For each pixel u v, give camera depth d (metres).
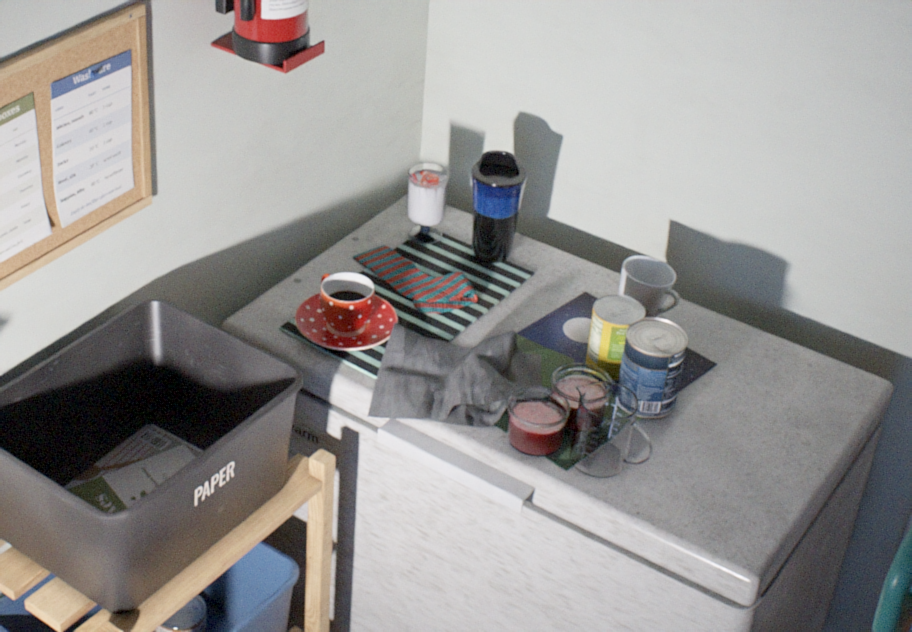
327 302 2.231
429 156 2.756
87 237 2.056
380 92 2.587
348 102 2.515
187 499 1.879
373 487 2.226
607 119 2.476
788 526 1.906
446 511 2.143
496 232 2.412
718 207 2.398
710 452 2.040
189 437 2.178
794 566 1.982
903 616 1.506
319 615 2.230
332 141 2.512
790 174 2.292
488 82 2.608
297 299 2.362
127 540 1.801
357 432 2.204
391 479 2.194
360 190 2.634
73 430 2.104
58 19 1.905
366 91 2.550
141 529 1.816
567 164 2.562
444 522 2.154
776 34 2.224
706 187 2.399
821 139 2.236
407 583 2.258
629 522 1.924
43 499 1.849
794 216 2.313
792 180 2.293
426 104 2.715
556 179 2.589
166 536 1.871
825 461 2.019
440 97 2.689
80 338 2.078
